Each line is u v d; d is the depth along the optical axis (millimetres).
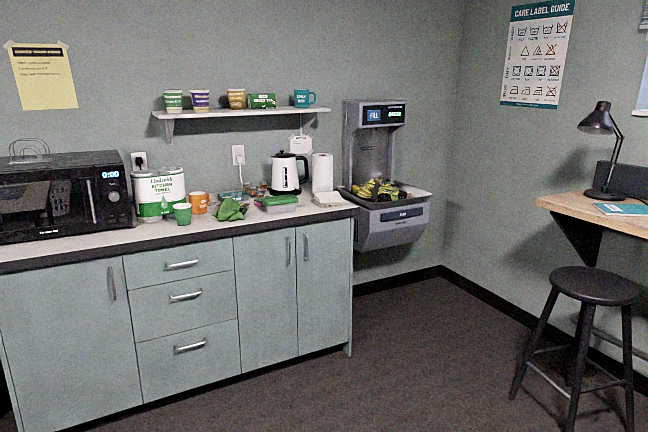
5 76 2041
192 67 2369
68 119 2188
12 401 1867
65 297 1843
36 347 1849
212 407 2246
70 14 2082
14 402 1871
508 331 2884
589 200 2151
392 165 2995
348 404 2262
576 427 2136
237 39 2431
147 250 1936
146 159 2392
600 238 2410
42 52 2074
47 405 1933
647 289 2253
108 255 1871
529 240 2819
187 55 2342
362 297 3296
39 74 2091
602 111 1948
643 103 2200
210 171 2560
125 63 2229
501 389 2373
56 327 1861
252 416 2188
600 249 2429
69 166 1870
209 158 2538
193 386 2220
